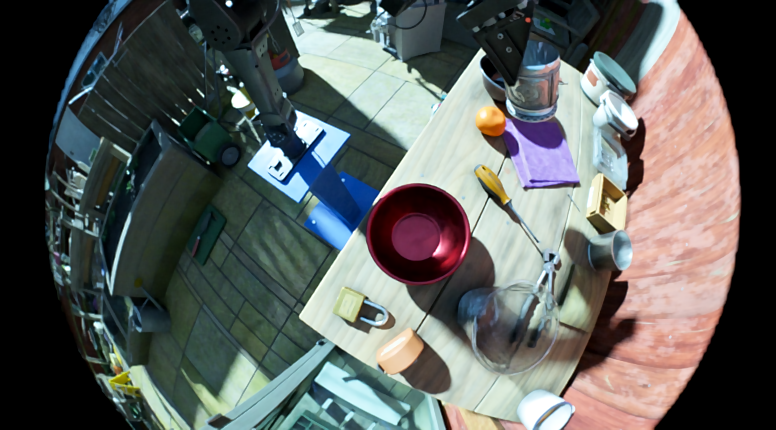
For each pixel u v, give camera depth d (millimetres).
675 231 199
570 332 285
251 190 1272
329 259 1113
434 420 553
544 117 236
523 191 385
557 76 185
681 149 200
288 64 1308
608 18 584
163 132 840
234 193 1270
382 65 1612
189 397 718
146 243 807
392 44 1694
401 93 1486
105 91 360
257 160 533
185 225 1104
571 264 330
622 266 268
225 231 1188
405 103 1450
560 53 1184
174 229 1018
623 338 229
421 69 1581
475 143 423
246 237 1167
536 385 255
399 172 406
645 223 313
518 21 138
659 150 296
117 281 560
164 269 990
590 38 920
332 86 1550
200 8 117
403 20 1245
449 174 401
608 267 278
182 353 867
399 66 1602
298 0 1930
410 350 252
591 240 339
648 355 131
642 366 125
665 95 247
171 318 956
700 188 121
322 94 1524
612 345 249
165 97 933
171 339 895
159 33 549
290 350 943
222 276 1083
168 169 844
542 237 352
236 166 1345
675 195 220
